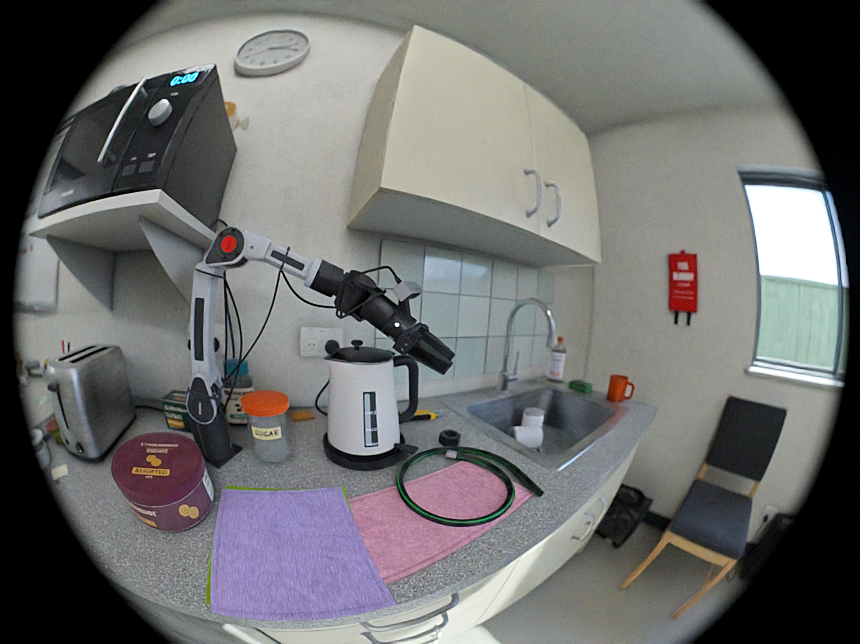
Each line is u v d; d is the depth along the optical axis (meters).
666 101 0.603
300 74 0.500
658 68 0.410
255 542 0.176
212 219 0.423
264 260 0.365
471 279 0.892
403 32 0.632
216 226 0.460
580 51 0.590
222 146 0.345
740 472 0.295
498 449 0.522
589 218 0.765
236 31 0.272
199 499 0.176
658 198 0.916
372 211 0.538
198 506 0.168
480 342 0.935
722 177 0.495
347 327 0.706
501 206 0.542
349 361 0.430
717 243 0.628
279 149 0.539
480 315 0.925
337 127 0.612
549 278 1.120
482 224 0.589
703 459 0.587
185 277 0.381
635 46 0.366
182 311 0.455
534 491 0.352
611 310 1.269
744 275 0.494
